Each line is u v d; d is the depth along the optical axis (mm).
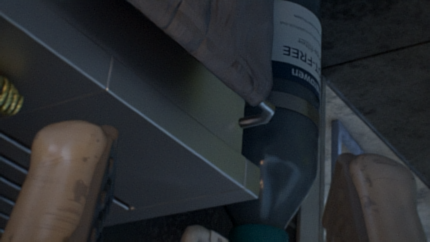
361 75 2234
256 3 755
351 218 134
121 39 652
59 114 656
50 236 118
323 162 2113
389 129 2478
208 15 675
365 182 139
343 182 142
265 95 731
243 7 726
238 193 765
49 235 118
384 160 146
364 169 141
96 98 631
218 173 731
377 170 142
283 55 1571
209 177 739
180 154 703
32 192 127
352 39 2094
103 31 635
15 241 118
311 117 1548
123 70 641
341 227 139
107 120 660
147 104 658
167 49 703
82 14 618
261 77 725
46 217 121
